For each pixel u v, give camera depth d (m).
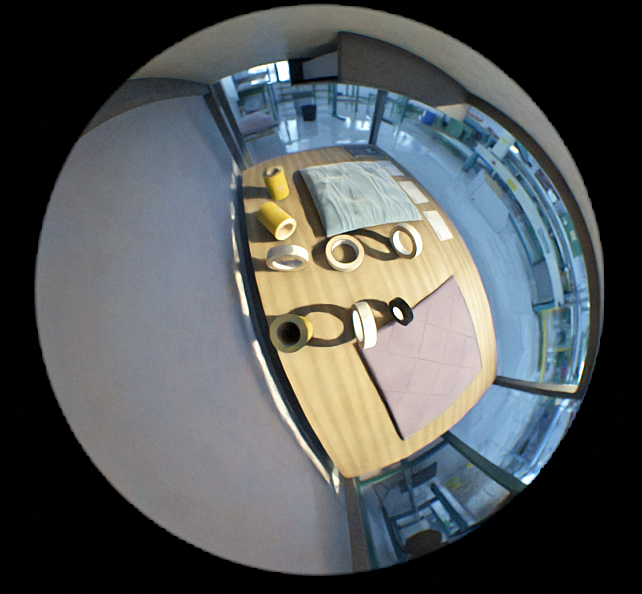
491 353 0.309
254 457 0.136
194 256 0.241
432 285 0.394
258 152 0.946
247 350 0.340
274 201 0.489
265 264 0.429
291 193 0.495
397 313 0.361
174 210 0.178
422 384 0.320
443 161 0.918
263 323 0.512
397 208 0.409
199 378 0.153
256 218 0.474
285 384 0.455
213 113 0.187
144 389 0.055
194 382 0.140
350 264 0.391
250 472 0.098
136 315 0.083
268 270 0.425
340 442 0.295
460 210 0.718
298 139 0.972
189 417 0.093
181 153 0.159
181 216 0.202
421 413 0.293
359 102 0.900
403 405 0.309
